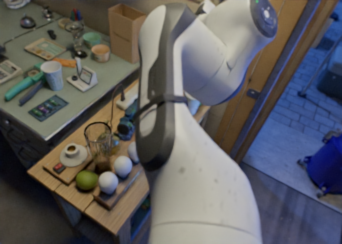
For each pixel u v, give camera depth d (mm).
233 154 1350
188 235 202
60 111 1002
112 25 1180
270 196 1691
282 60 895
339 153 1517
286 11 867
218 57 352
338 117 2307
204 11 458
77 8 1434
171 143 235
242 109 1229
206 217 207
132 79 1303
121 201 799
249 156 1899
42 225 1422
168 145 234
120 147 934
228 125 1338
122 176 807
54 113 990
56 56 1230
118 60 1272
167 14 321
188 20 323
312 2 741
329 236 1547
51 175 834
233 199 221
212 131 1469
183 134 241
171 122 243
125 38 1182
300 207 1659
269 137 2051
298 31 809
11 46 1260
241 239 202
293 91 2502
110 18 1160
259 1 347
